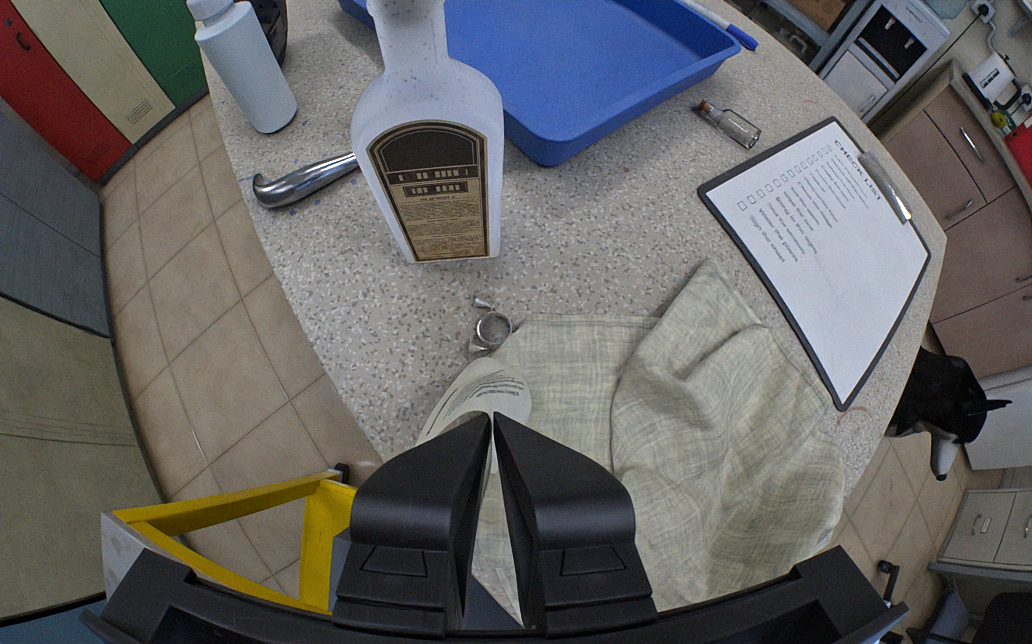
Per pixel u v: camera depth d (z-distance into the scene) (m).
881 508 0.953
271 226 0.248
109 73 0.789
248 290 1.053
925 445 1.039
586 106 0.297
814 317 0.253
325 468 0.920
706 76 0.320
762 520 0.193
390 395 0.220
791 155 0.307
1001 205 0.606
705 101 0.301
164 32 0.885
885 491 0.975
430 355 0.229
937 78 0.800
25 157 0.525
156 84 1.043
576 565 0.058
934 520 0.924
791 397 0.207
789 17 1.050
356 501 0.061
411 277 0.243
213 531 0.806
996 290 0.740
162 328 0.981
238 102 0.229
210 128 1.258
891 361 0.252
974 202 0.719
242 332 1.011
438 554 0.059
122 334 0.951
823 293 0.260
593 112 0.295
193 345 0.979
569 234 0.261
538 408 0.210
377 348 0.228
